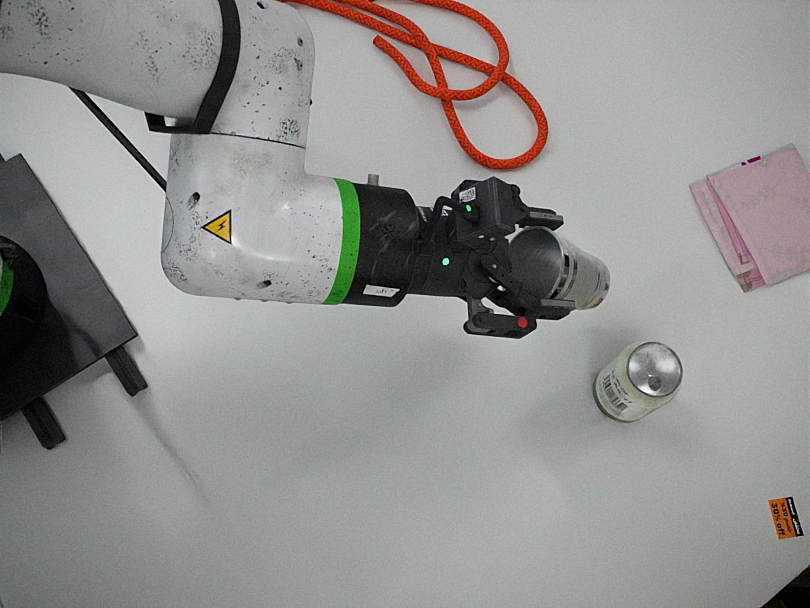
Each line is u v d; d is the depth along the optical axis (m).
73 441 0.908
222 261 0.654
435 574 0.888
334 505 0.903
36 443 0.905
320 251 0.675
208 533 0.887
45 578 0.865
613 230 1.016
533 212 0.810
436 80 1.052
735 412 0.957
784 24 1.117
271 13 0.650
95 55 0.555
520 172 1.032
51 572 0.867
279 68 0.649
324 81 1.054
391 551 0.892
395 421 0.933
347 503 0.904
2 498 0.886
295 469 0.912
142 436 0.913
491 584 0.888
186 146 0.653
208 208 0.648
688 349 0.976
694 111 1.071
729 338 0.983
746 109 1.076
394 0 1.095
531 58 1.080
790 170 1.043
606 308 0.986
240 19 0.620
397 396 0.941
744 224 1.018
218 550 0.883
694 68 1.089
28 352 0.907
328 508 0.901
